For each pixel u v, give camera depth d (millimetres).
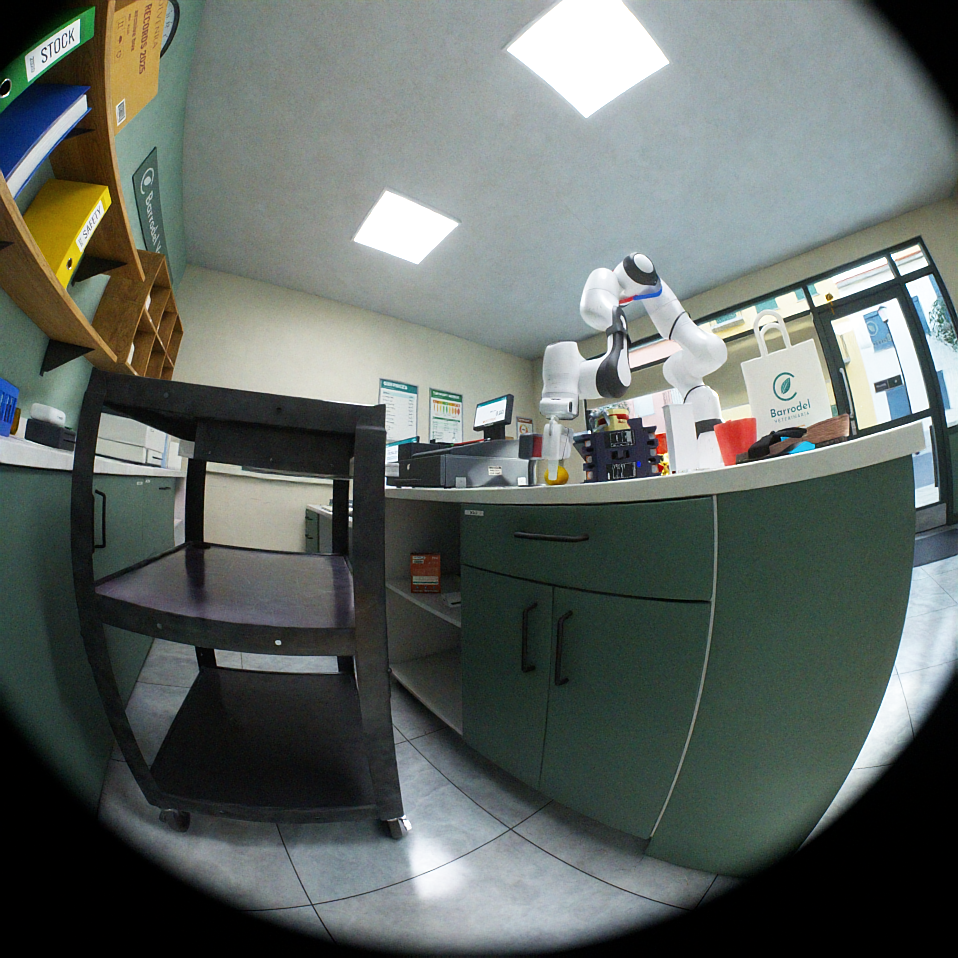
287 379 2665
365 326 3266
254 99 1054
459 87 1188
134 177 810
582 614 504
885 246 1106
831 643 168
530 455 1053
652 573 426
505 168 1710
